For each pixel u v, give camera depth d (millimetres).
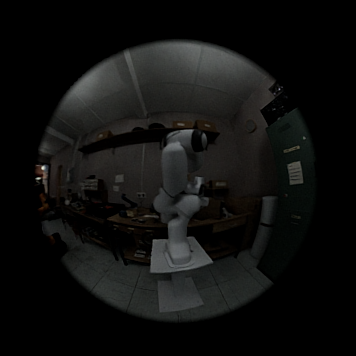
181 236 398
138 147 1611
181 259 315
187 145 328
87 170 1504
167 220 836
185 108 1600
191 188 628
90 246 773
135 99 1026
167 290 425
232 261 766
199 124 1351
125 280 449
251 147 1267
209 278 570
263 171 1034
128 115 1606
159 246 485
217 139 1712
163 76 709
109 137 1249
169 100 1339
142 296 287
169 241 408
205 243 1135
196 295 335
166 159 311
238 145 1684
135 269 704
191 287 464
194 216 1040
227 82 666
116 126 1623
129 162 1581
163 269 274
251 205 970
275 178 768
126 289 317
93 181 1244
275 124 379
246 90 660
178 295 338
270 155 827
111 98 889
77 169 1475
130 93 847
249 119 1050
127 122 1643
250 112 971
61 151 1422
